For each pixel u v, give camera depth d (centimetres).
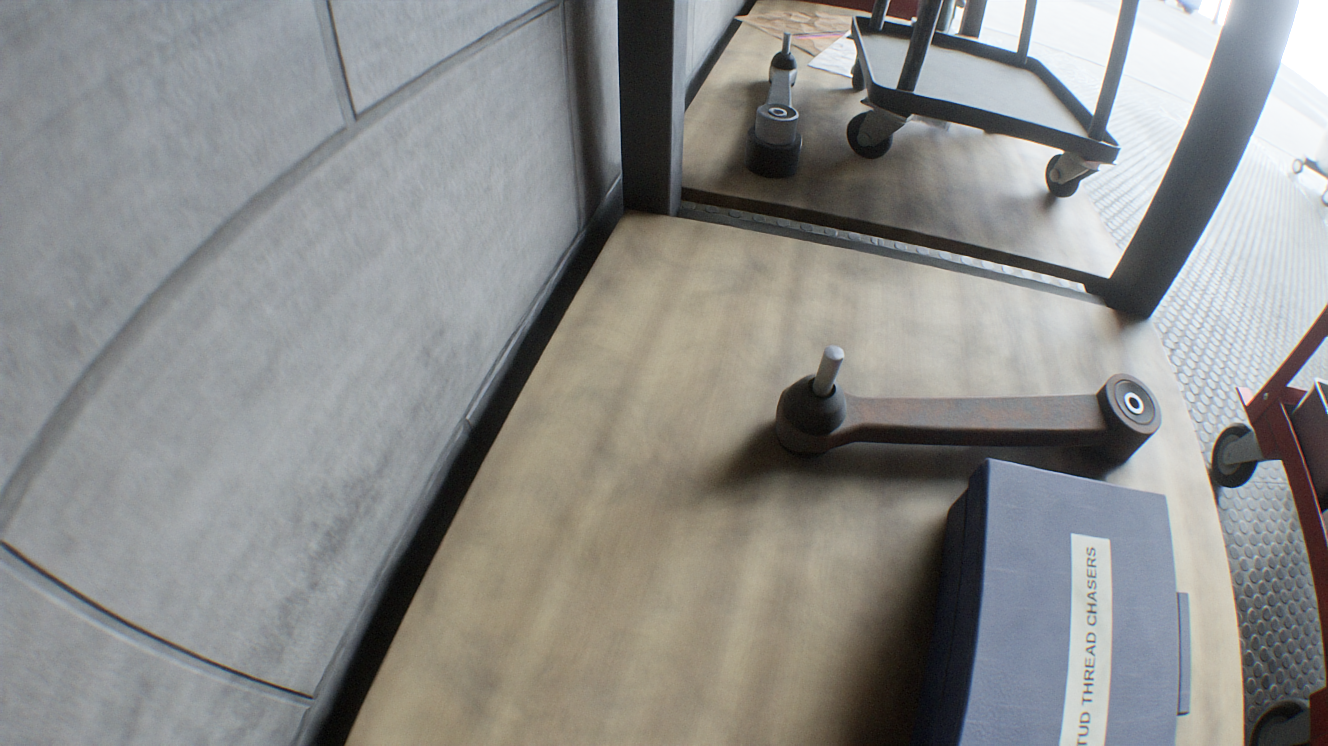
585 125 48.0
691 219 57.0
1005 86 66.4
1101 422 32.1
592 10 43.3
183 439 14.2
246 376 17.4
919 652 24.4
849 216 55.3
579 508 31.7
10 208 6.8
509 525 30.5
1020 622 19.9
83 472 9.6
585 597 27.4
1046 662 18.1
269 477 18.8
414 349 29.4
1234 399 61.0
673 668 24.5
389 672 22.6
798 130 69.6
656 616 26.8
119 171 10.6
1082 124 59.4
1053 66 191.3
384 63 22.1
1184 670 15.3
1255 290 83.4
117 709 8.1
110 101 9.6
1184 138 35.8
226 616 15.4
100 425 10.5
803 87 81.3
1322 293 83.6
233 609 15.9
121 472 11.2
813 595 27.6
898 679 23.3
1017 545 23.1
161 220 12.6
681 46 45.5
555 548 29.6
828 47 97.2
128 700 8.9
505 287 39.5
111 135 10.0
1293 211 121.6
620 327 43.1
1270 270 90.1
